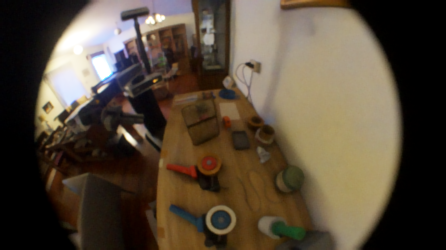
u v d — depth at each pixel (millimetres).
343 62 129
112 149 1053
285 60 371
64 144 588
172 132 632
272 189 394
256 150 530
